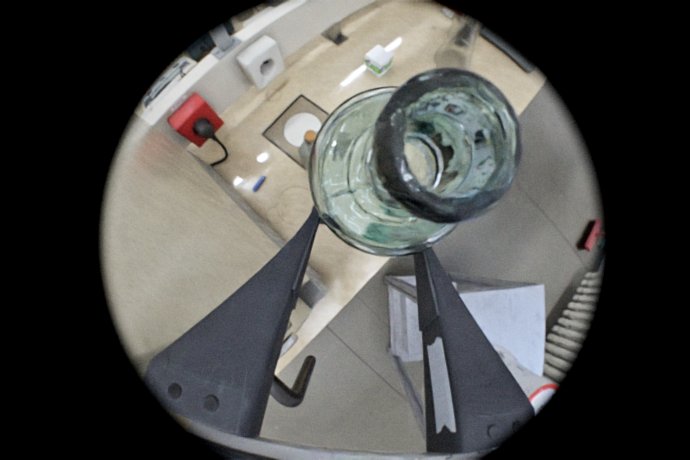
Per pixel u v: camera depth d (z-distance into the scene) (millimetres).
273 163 521
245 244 255
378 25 560
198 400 52
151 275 96
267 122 530
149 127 286
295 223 509
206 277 137
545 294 1297
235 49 370
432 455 60
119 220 101
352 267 501
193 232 170
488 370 75
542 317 574
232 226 269
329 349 1265
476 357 78
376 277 1302
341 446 1212
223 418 51
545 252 1320
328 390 1244
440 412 72
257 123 530
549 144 1386
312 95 537
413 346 1026
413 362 1261
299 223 509
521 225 1334
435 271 109
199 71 362
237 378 59
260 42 383
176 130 369
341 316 1282
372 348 1267
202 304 113
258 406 59
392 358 1116
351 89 539
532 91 547
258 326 72
